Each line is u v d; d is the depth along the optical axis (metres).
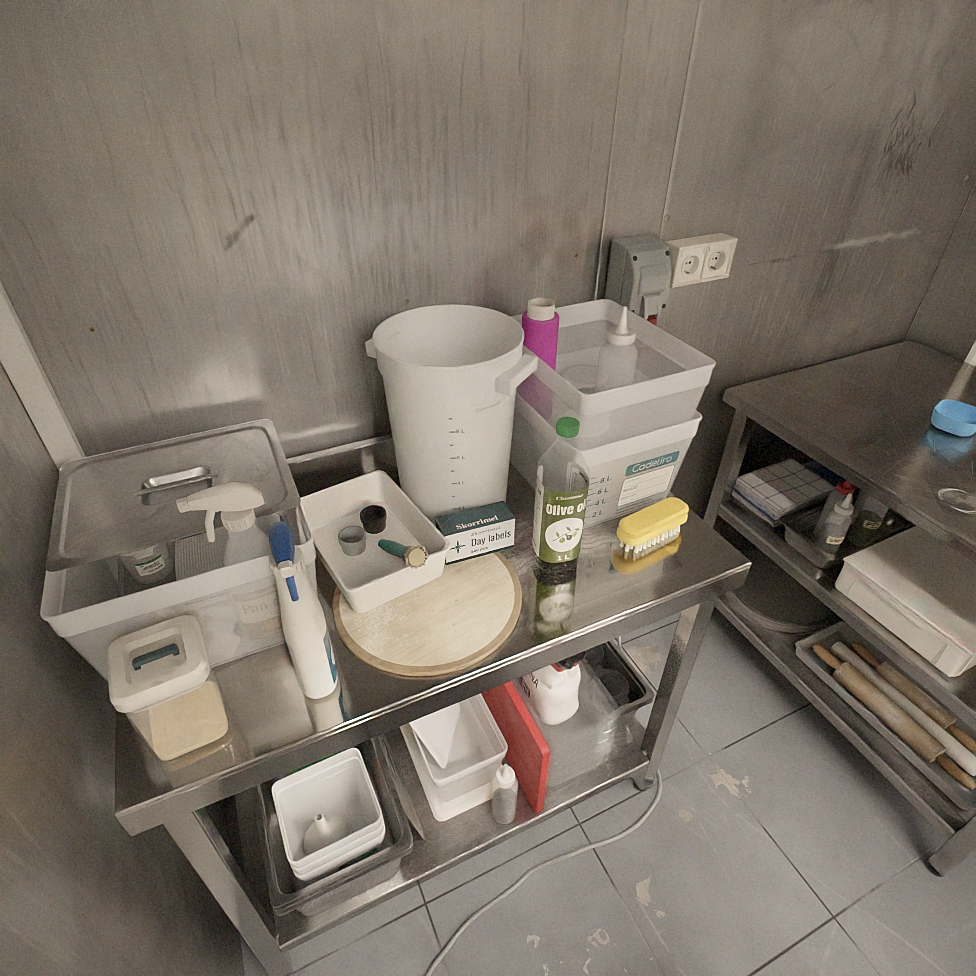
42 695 0.708
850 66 1.231
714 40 1.080
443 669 0.884
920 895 1.397
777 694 1.810
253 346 1.036
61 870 0.636
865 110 1.310
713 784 1.598
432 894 1.398
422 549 0.938
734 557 1.079
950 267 1.701
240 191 0.901
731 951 1.313
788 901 1.387
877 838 1.493
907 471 1.305
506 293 1.186
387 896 1.261
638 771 1.480
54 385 0.939
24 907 0.551
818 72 1.207
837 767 1.634
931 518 1.188
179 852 1.064
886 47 1.243
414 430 0.998
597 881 1.419
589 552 1.089
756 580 1.910
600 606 0.989
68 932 0.615
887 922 1.355
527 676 1.344
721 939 1.330
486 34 0.924
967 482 1.274
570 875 1.429
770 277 1.468
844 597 1.479
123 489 0.913
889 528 1.659
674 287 1.358
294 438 1.166
